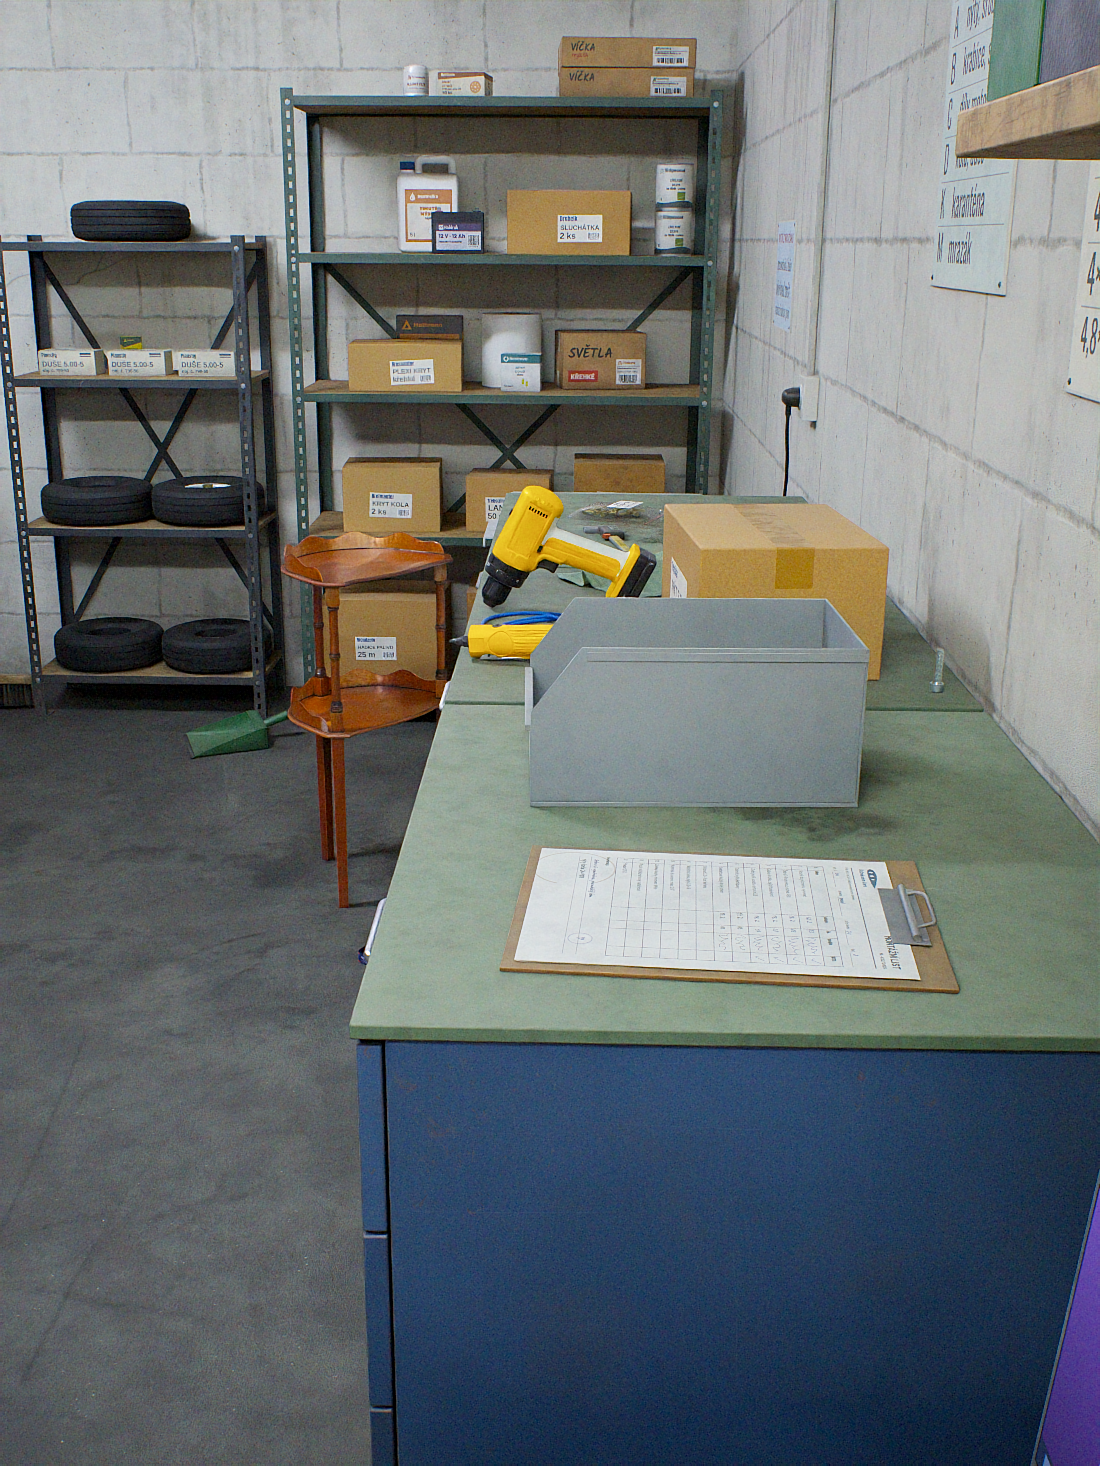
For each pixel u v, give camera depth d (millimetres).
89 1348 2133
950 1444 1102
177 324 4926
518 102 4265
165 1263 2314
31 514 5133
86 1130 2658
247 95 4703
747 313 4241
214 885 3671
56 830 4001
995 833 1333
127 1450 1952
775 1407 1094
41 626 5255
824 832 1332
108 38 4660
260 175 4777
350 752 4627
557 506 2057
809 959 1085
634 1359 1084
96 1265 2307
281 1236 2381
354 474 4671
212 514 4744
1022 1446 1101
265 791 4296
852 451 2586
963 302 1845
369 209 4802
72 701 5109
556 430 5005
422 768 4493
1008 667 1634
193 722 4899
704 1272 1059
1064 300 1458
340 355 4945
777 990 1051
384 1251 1062
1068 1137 1019
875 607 1763
